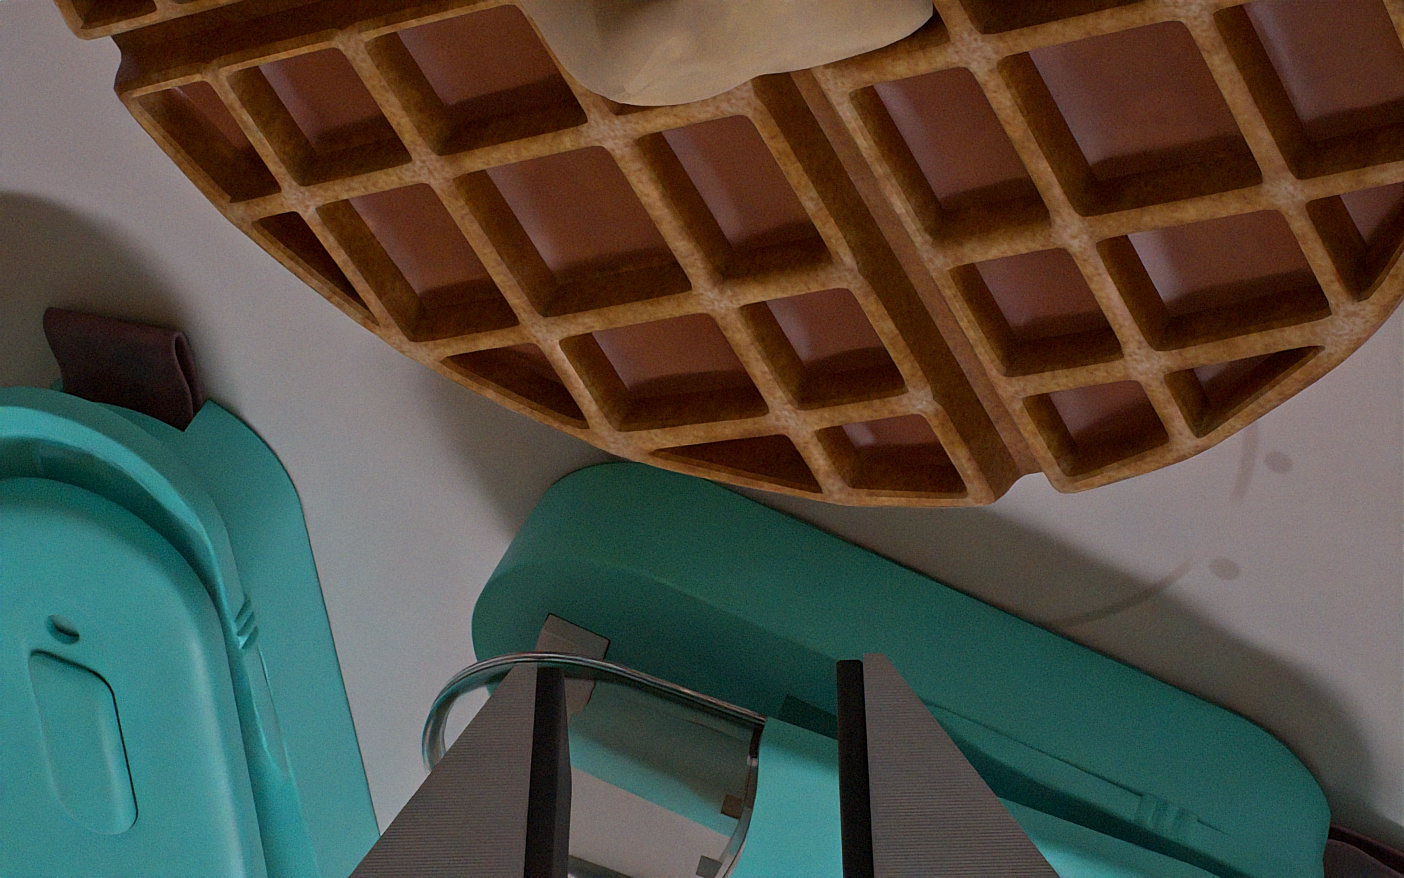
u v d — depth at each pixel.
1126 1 0.387
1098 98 0.404
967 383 0.442
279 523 0.516
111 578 0.496
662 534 0.479
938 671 0.474
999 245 0.416
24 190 0.497
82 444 0.491
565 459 0.496
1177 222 0.405
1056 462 0.438
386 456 0.509
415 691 0.543
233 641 0.509
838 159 0.425
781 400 0.446
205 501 0.495
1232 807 0.472
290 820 0.542
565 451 0.495
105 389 0.513
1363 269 0.405
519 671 0.279
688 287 0.439
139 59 0.451
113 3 0.444
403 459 0.508
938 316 0.437
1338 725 0.478
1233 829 0.470
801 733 0.463
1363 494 0.449
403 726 0.550
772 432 0.450
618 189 0.439
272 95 0.448
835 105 0.411
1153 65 0.398
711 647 0.479
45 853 0.537
